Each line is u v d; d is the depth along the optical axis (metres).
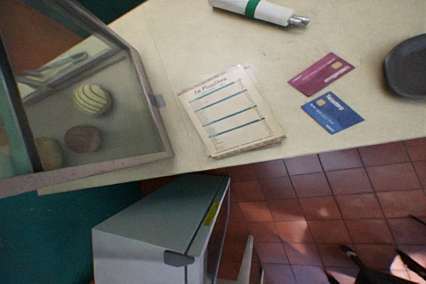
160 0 0.301
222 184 1.002
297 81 0.236
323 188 1.019
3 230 0.670
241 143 0.260
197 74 0.288
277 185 1.107
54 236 0.813
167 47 0.304
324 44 0.224
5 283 0.629
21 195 0.755
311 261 1.074
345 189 0.981
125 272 0.476
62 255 0.816
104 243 0.496
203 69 0.284
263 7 0.223
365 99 0.214
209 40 0.276
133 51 0.304
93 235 0.510
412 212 0.888
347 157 0.965
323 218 1.032
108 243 0.491
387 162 0.906
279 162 1.092
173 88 0.306
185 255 0.398
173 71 0.303
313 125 0.236
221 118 0.269
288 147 0.249
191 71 0.292
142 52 0.323
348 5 0.212
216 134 0.273
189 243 0.442
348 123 0.221
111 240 0.485
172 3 0.293
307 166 1.038
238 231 1.225
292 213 1.090
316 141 0.236
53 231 0.817
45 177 0.112
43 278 0.728
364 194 0.952
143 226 0.523
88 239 0.951
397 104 0.204
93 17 0.226
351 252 0.935
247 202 1.185
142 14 0.316
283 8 0.215
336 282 1.000
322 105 0.229
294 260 1.109
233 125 0.263
